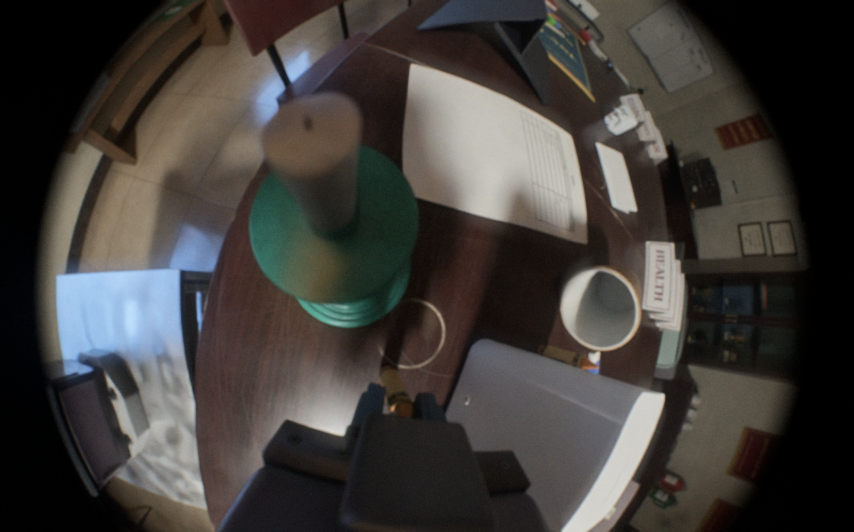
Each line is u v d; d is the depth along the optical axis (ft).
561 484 0.218
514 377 0.424
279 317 0.487
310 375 0.512
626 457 0.213
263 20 0.512
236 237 0.441
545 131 0.794
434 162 0.604
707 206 3.544
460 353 0.652
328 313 0.502
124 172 1.270
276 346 0.483
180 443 0.624
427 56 0.603
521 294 0.727
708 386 2.853
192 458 0.643
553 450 0.265
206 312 0.413
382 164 0.183
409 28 0.571
